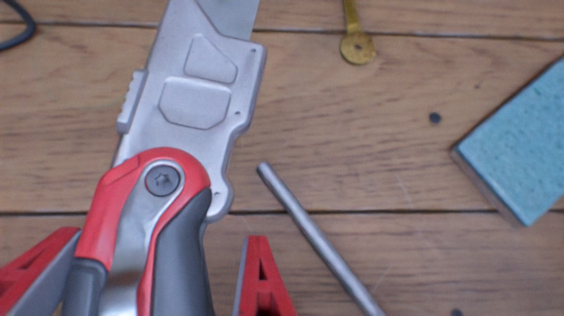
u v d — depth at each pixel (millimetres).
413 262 258
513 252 265
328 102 280
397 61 292
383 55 292
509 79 296
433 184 272
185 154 95
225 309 242
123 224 87
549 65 302
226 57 110
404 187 270
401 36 298
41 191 249
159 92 105
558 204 276
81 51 273
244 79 108
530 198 259
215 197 98
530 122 272
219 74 108
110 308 77
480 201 272
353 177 268
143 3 286
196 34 111
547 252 267
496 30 305
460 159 271
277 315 76
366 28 296
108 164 257
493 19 308
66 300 83
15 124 258
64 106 263
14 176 250
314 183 265
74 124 261
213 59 110
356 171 269
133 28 281
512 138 268
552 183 263
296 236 255
